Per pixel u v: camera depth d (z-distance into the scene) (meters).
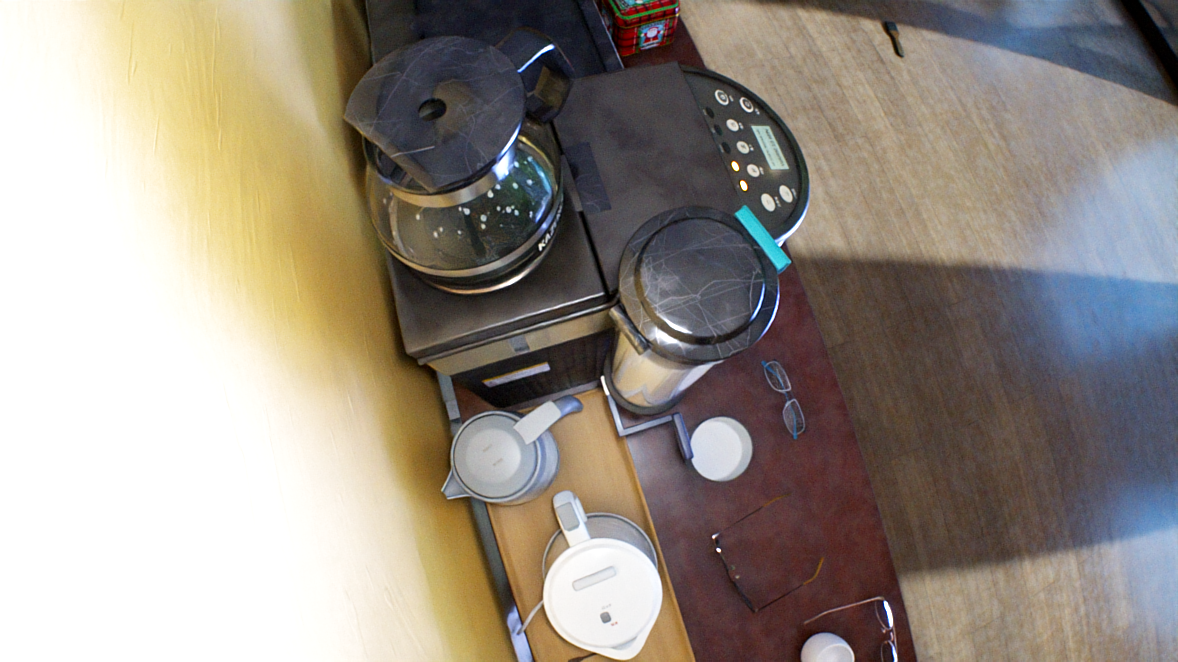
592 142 0.486
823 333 1.943
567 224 0.468
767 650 0.801
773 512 0.852
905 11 2.307
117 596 0.167
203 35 0.347
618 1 0.948
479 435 0.625
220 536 0.253
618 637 0.611
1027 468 1.820
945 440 1.852
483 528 0.908
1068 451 1.830
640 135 0.488
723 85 0.522
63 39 0.190
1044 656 1.643
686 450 0.584
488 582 0.812
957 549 1.760
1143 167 2.148
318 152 0.591
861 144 2.120
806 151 2.108
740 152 0.498
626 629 0.613
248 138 0.410
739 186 0.484
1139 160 2.157
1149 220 2.076
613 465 0.865
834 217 2.044
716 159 0.483
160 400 0.237
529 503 0.852
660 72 0.504
